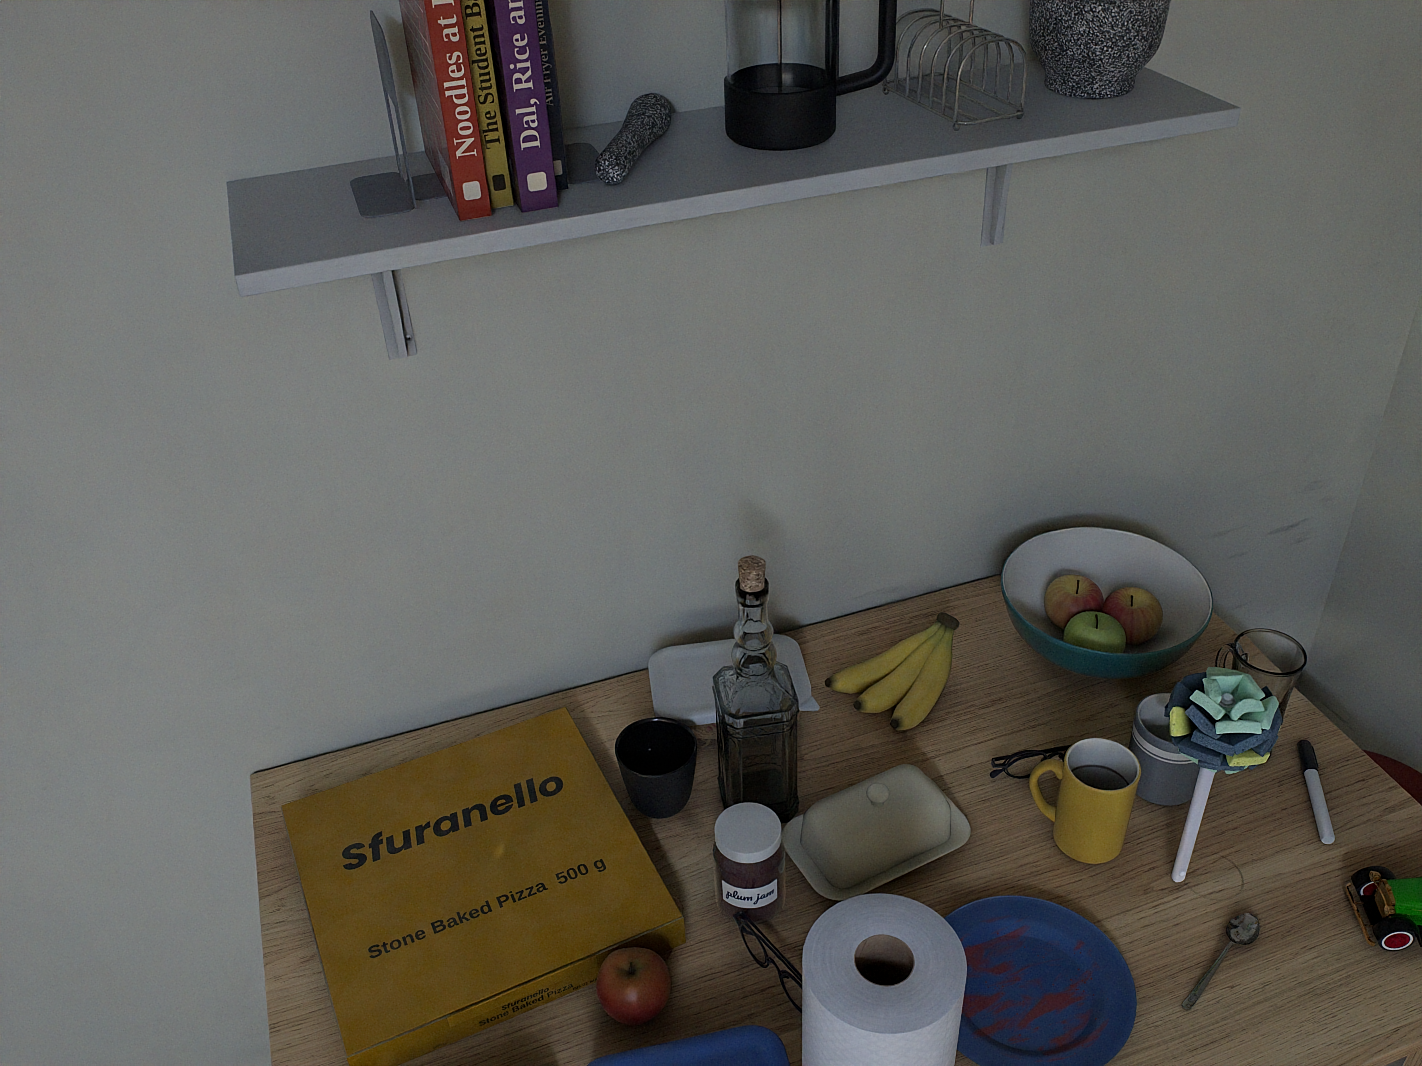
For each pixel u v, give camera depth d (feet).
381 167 3.617
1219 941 3.971
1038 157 3.628
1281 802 4.426
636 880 4.089
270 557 4.298
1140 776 4.414
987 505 5.345
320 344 3.947
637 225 3.316
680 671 4.772
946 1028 3.013
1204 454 5.642
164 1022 5.346
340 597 4.484
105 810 4.636
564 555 4.723
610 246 4.105
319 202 3.407
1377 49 4.736
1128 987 3.780
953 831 4.350
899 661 4.950
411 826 4.311
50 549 4.006
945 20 3.788
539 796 4.402
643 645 5.107
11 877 4.654
